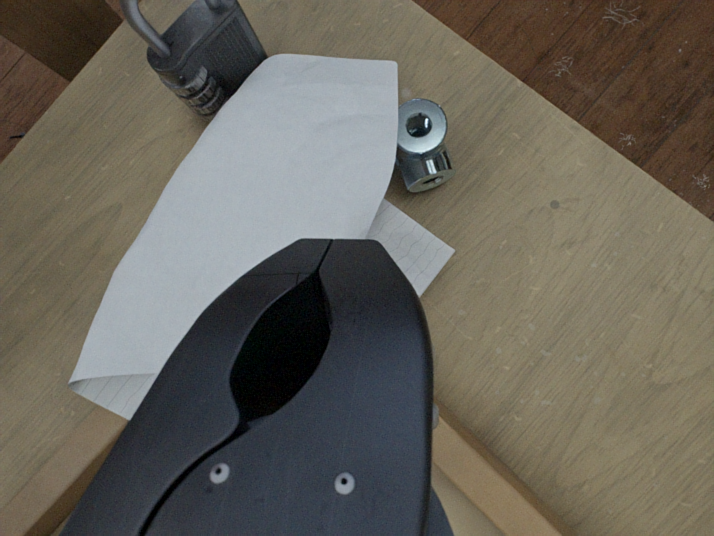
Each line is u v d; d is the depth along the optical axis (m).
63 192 0.311
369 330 0.100
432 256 0.266
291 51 0.301
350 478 0.073
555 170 0.273
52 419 0.296
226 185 0.219
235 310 0.110
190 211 0.214
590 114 0.884
